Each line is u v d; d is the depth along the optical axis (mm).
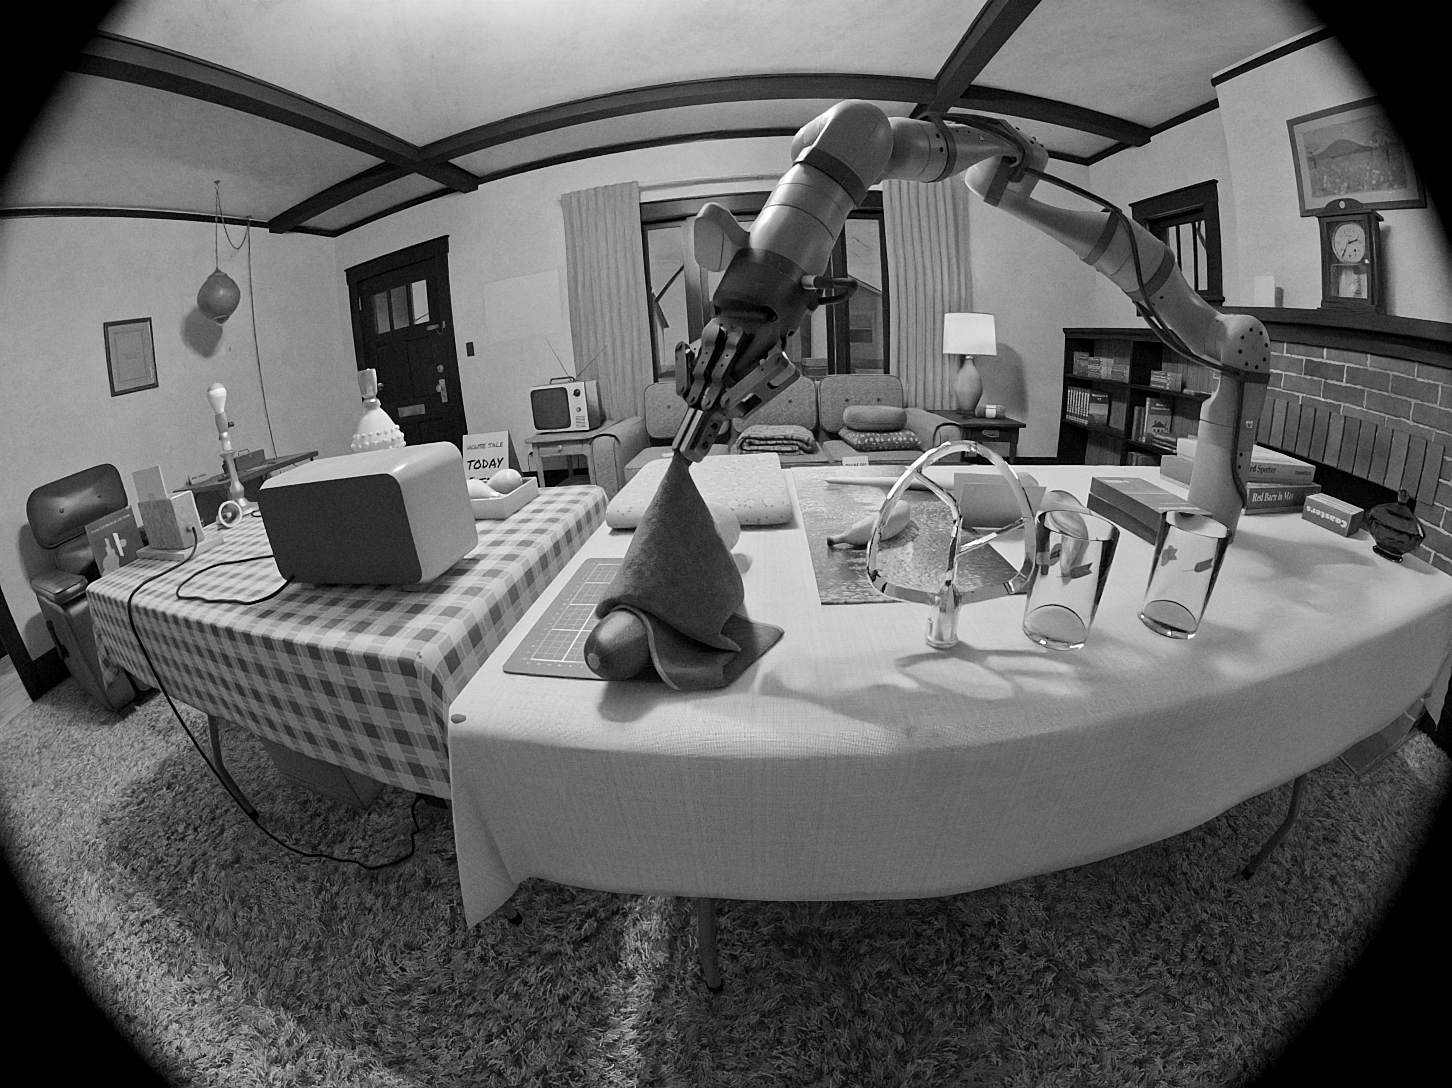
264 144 1513
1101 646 341
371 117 1727
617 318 3153
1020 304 2942
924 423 2532
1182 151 1549
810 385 2913
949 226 2725
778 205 352
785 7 1404
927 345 3016
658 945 703
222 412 922
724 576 383
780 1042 513
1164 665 298
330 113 1505
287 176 1955
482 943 675
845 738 301
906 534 613
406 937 650
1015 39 1359
